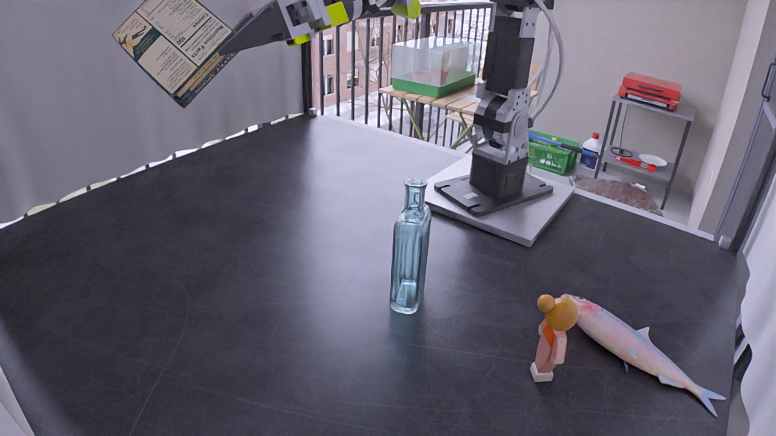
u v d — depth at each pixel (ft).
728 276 2.203
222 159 3.261
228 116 3.594
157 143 3.138
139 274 2.060
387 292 2.051
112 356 1.604
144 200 2.690
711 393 1.513
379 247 2.360
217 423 1.405
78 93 2.561
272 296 1.990
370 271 2.181
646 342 1.681
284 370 1.631
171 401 1.460
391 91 6.767
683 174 9.585
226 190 2.841
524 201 2.744
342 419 1.460
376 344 1.771
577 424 1.448
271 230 2.457
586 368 1.674
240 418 1.432
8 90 2.189
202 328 1.787
